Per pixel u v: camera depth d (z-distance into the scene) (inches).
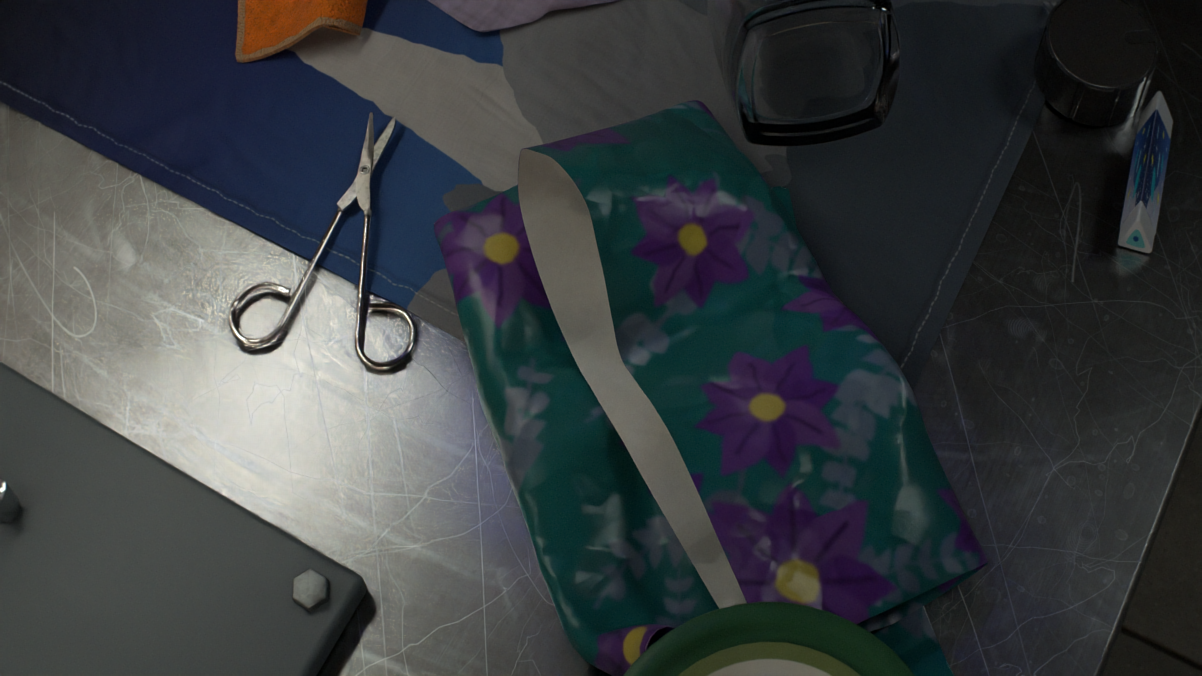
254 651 24.22
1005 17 29.34
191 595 24.69
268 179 28.69
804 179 27.96
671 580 24.57
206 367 27.06
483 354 25.99
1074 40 27.83
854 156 28.11
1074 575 24.45
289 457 26.20
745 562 23.40
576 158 25.88
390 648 24.62
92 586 24.84
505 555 25.21
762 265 26.56
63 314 27.72
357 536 25.50
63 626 24.56
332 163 28.75
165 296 27.75
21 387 26.56
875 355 24.73
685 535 24.41
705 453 24.12
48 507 25.51
